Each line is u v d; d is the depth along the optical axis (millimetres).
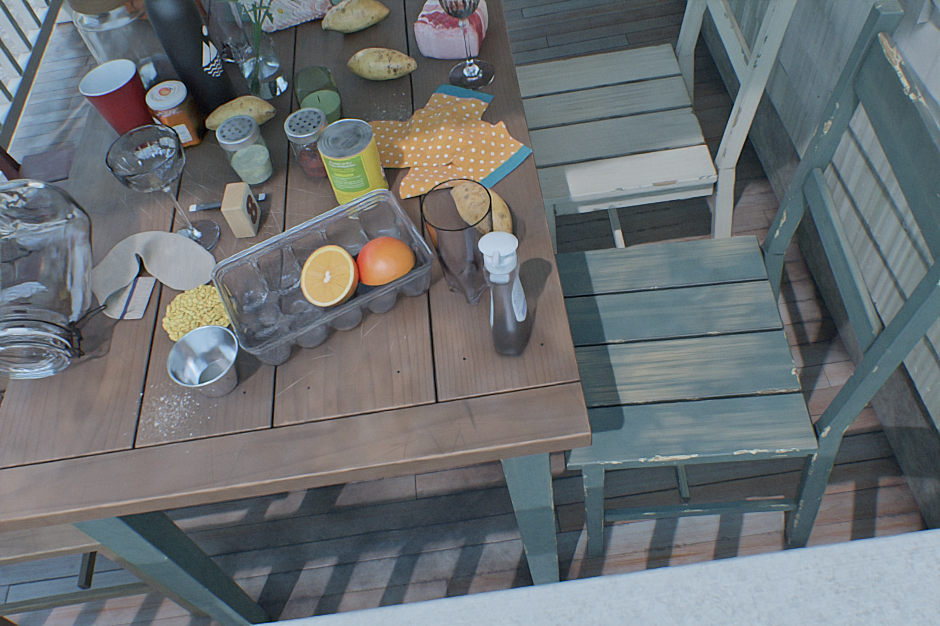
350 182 1083
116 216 1191
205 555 1297
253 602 1481
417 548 1604
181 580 1242
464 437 897
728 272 1351
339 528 1651
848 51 1489
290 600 1576
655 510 1398
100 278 1105
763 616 605
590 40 2499
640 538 1556
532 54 2496
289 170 1201
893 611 595
